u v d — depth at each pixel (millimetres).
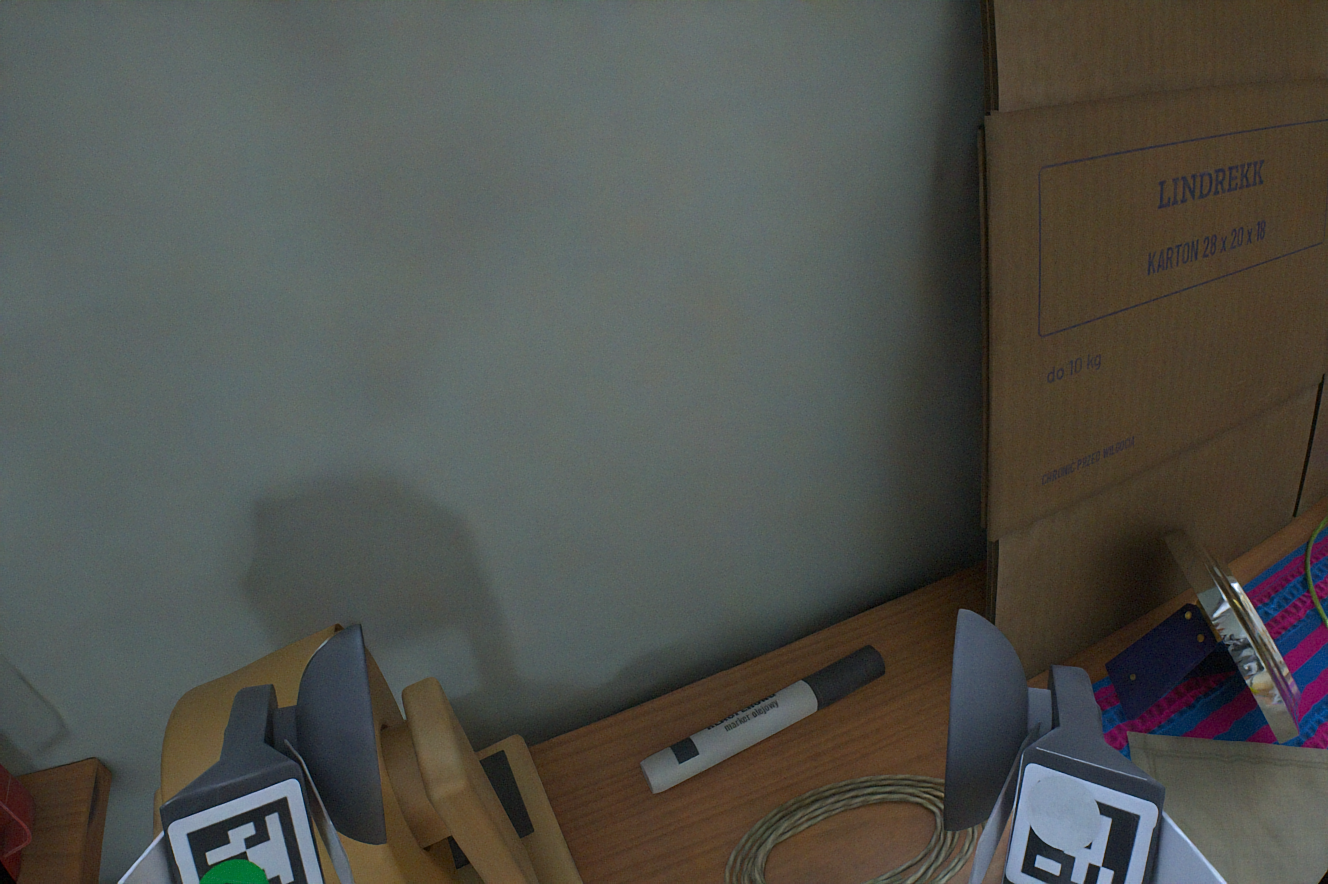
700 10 218
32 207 173
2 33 148
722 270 271
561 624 341
